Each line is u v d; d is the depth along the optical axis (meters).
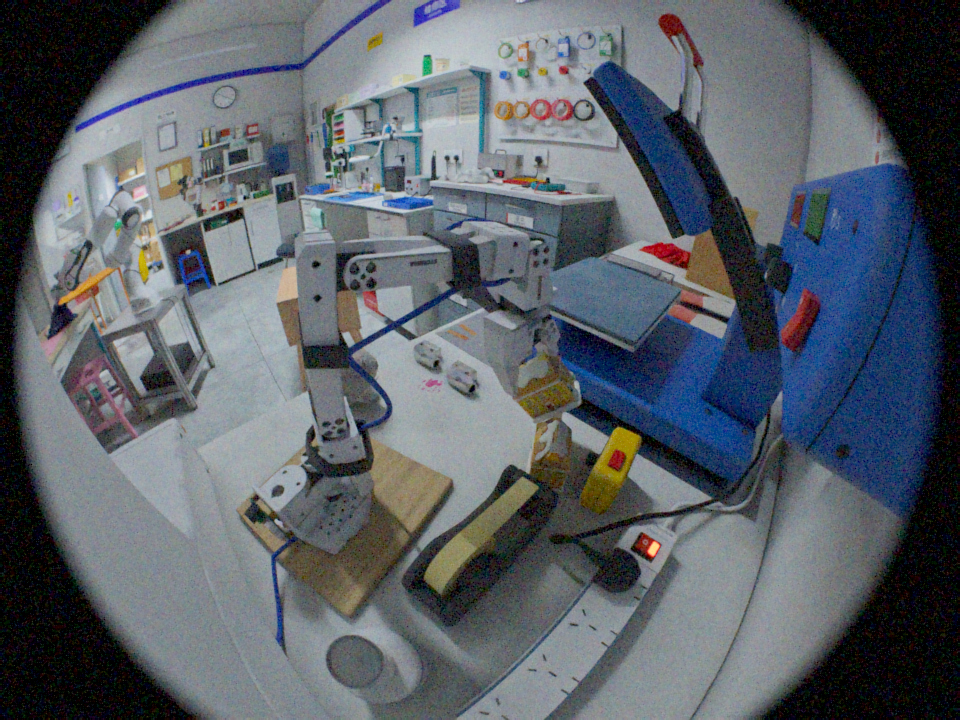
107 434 1.062
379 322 2.141
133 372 1.562
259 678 0.097
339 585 0.226
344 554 0.253
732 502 0.291
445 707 0.148
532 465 0.311
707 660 0.150
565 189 1.287
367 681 0.109
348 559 0.249
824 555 0.122
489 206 1.247
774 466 0.322
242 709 0.058
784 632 0.104
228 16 1.458
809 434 0.059
